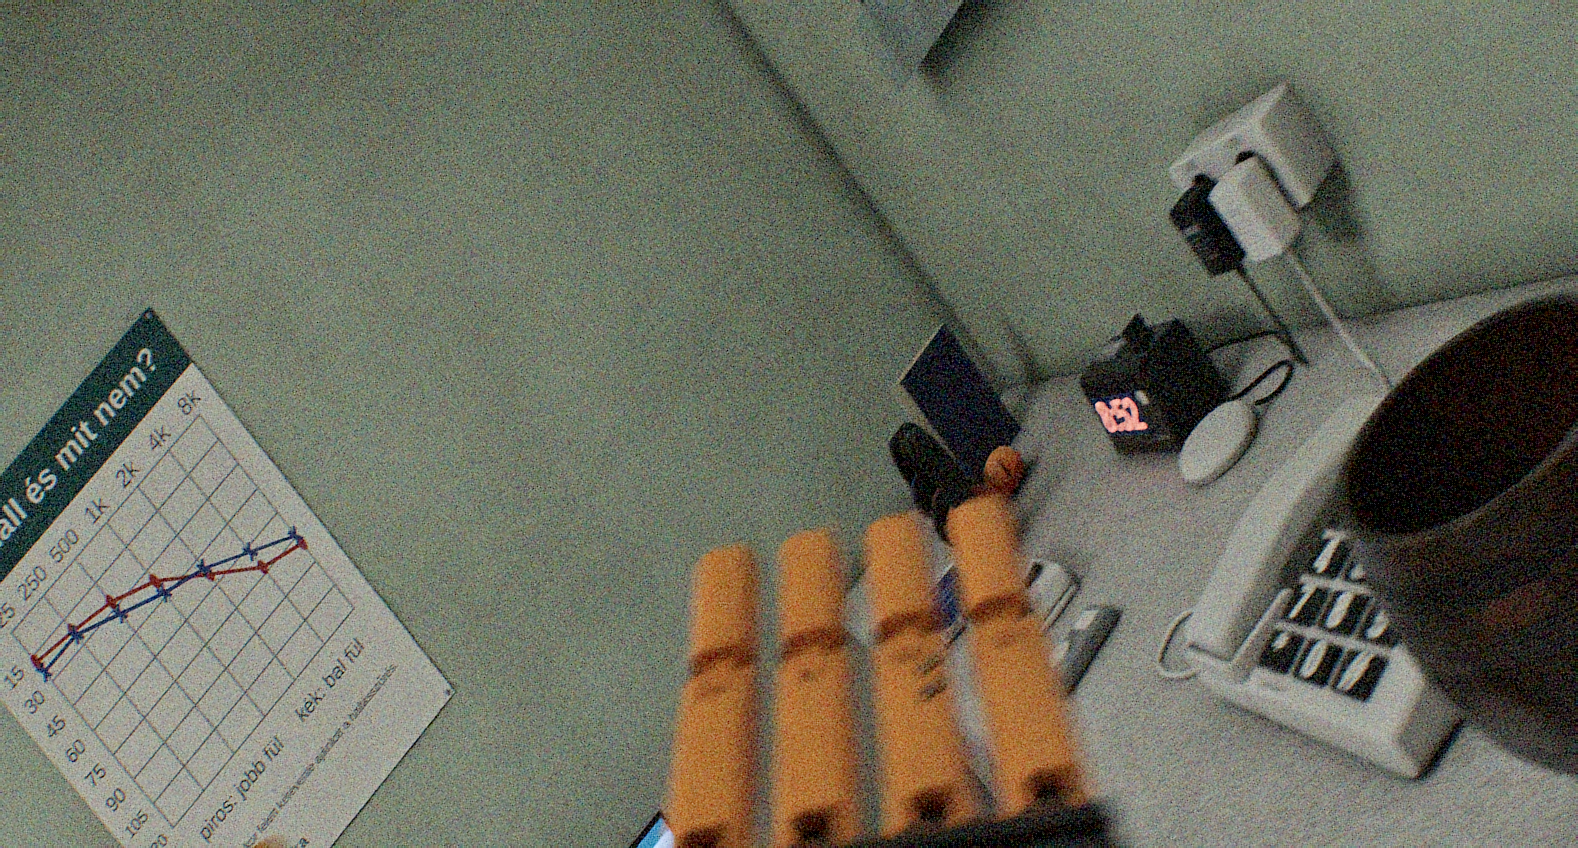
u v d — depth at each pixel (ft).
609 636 5.888
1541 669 1.233
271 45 5.690
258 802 5.617
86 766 5.506
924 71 4.468
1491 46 2.203
